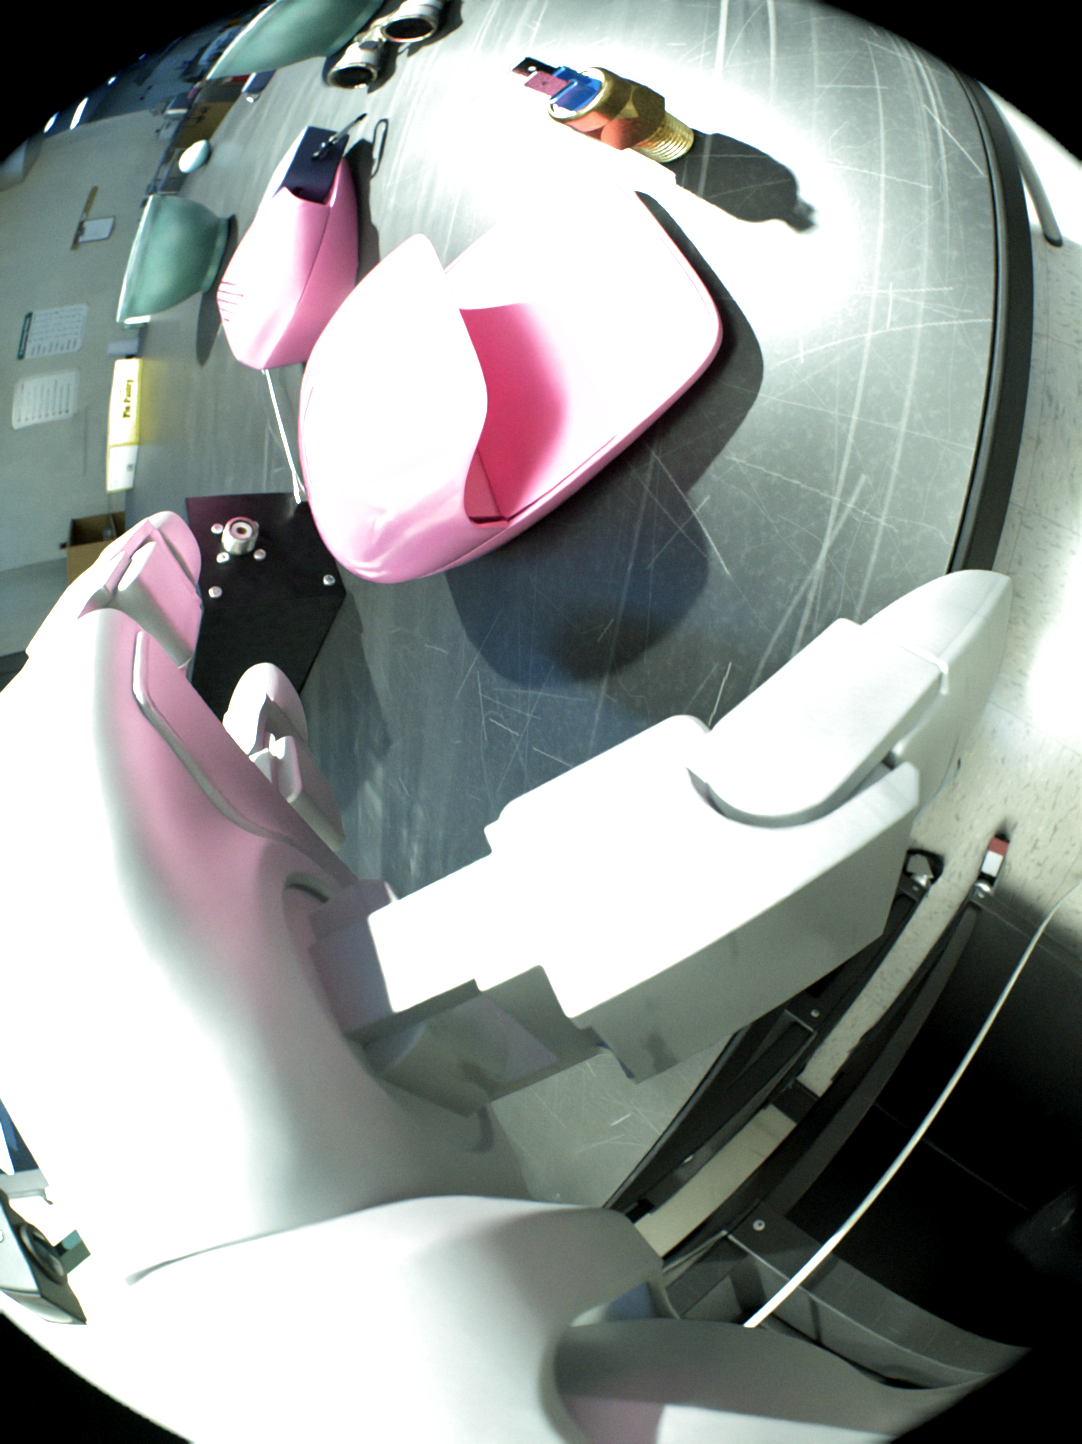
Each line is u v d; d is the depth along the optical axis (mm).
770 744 55
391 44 167
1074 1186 486
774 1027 596
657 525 143
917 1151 740
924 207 67
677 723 66
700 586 138
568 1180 244
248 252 200
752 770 54
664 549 143
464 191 162
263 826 65
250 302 213
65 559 3787
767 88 73
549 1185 261
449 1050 54
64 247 2342
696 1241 382
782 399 109
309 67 256
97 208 2299
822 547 112
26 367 2774
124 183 2294
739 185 95
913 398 88
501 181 148
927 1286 483
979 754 810
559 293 131
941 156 55
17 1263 230
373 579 177
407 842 281
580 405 134
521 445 148
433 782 250
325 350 139
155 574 95
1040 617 687
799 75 64
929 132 52
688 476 133
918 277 76
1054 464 600
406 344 125
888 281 82
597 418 132
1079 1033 548
